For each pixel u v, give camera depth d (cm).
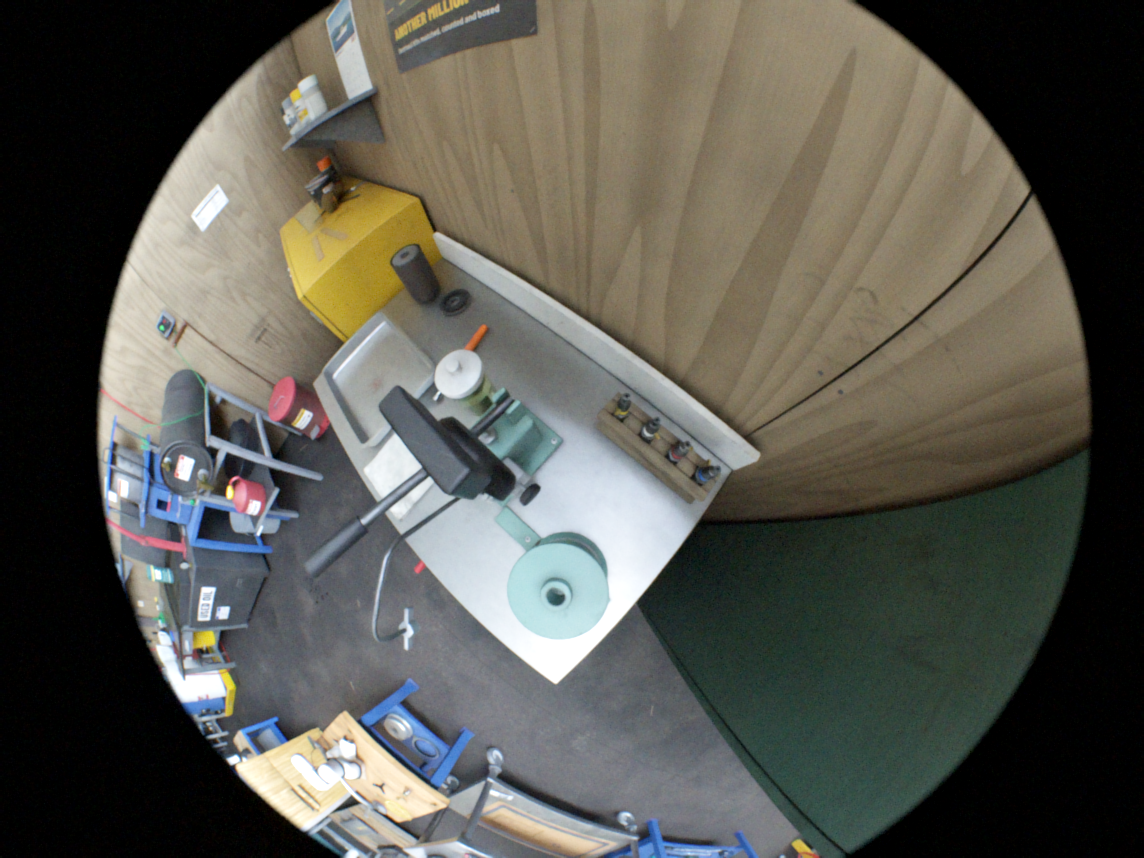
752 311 32.7
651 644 122.0
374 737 54.8
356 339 66.2
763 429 48.8
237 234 47.8
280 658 90.5
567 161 30.6
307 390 135.0
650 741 100.7
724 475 59.9
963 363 13.2
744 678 35.2
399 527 54.2
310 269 53.3
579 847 45.8
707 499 58.2
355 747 44.2
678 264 35.2
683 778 87.8
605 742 100.7
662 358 55.4
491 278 69.3
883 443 28.8
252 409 102.2
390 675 106.1
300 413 126.7
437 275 77.3
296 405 122.2
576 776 90.2
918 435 22.9
